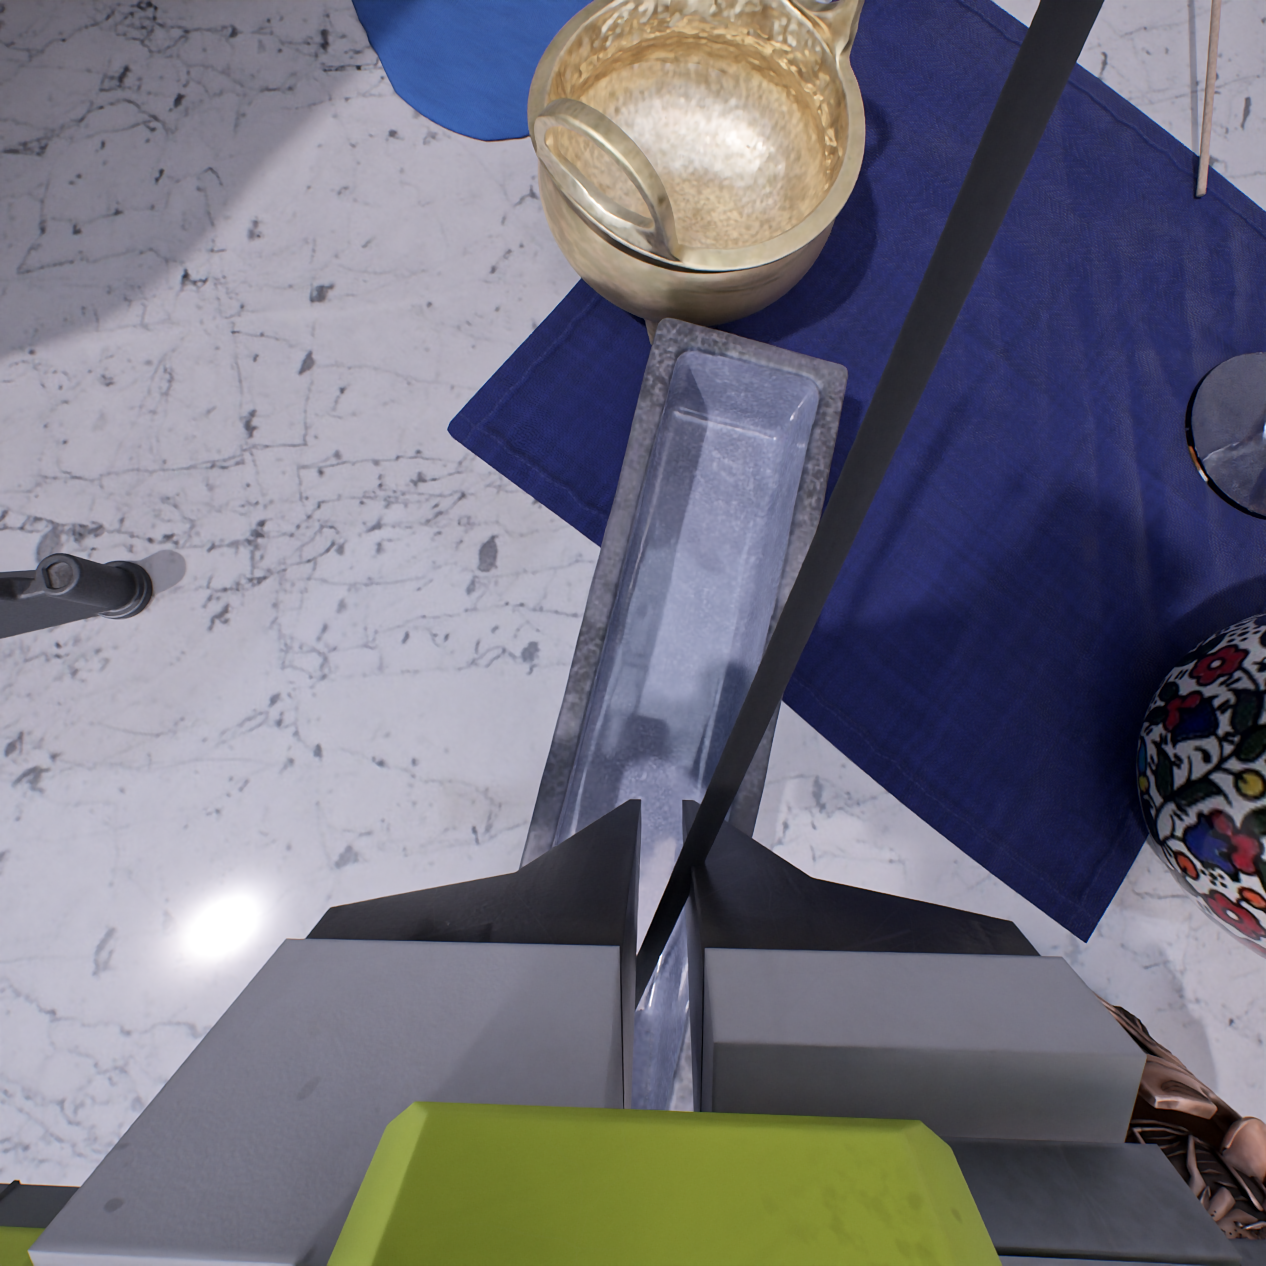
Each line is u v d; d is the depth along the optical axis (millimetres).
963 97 242
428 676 201
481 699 201
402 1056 51
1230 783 162
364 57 228
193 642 197
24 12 221
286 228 217
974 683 211
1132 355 232
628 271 176
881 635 211
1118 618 218
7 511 199
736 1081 53
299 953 63
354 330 214
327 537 204
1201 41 254
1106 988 202
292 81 225
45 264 210
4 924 183
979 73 244
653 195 143
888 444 53
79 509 200
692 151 217
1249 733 160
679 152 217
